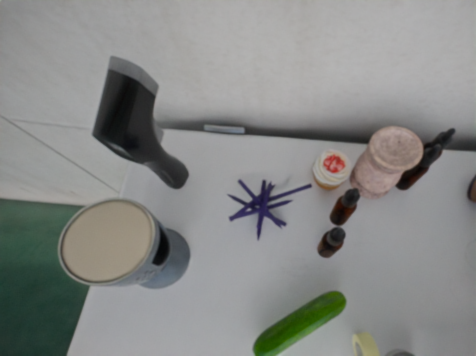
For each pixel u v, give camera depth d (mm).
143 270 278
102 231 281
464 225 418
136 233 281
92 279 266
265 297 382
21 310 948
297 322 334
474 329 371
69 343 916
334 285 388
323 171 395
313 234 411
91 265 270
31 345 915
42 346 914
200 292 383
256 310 376
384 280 391
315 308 340
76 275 267
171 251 339
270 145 460
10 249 1013
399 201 430
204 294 382
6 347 914
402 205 428
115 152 312
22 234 1031
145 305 377
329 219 419
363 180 392
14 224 1043
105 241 278
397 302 381
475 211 426
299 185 437
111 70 271
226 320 372
